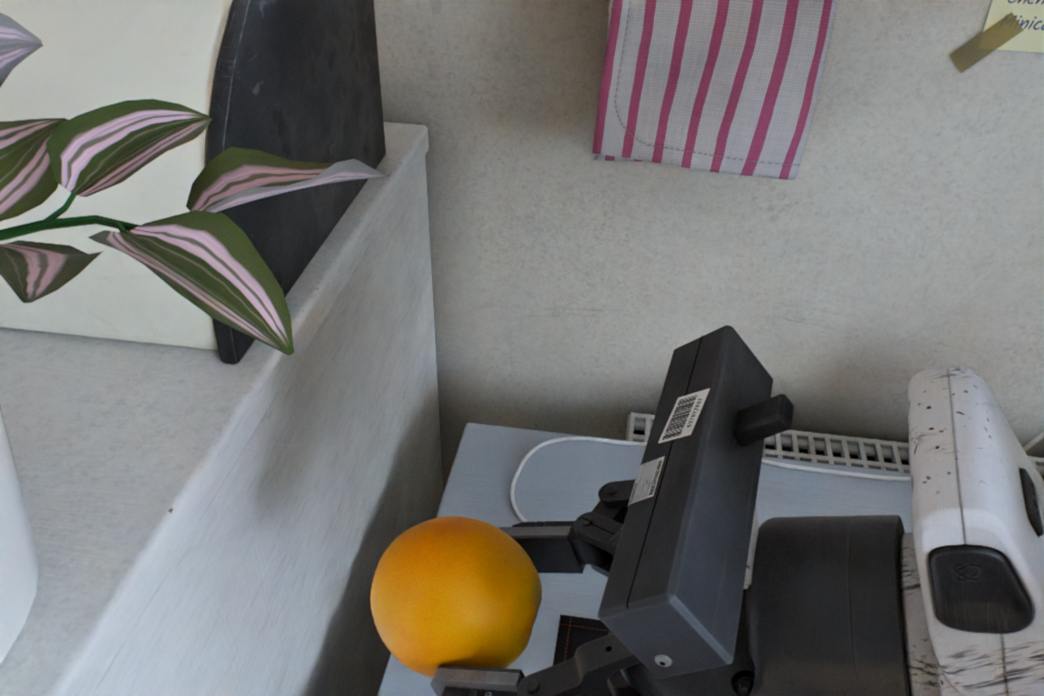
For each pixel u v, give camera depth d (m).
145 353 0.443
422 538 0.354
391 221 0.631
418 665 0.346
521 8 0.647
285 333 0.215
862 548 0.286
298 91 0.472
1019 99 0.629
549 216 0.739
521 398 0.854
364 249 0.563
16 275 0.194
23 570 0.305
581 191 0.721
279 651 0.499
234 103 0.402
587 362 0.818
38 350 0.444
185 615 0.383
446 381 0.857
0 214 0.245
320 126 0.508
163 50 0.409
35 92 0.413
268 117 0.439
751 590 0.292
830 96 0.648
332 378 0.540
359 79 0.565
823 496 0.657
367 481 0.638
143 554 0.339
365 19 0.565
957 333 0.741
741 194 0.701
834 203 0.694
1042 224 0.677
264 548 0.462
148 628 0.353
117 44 0.412
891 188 0.680
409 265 0.692
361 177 0.274
